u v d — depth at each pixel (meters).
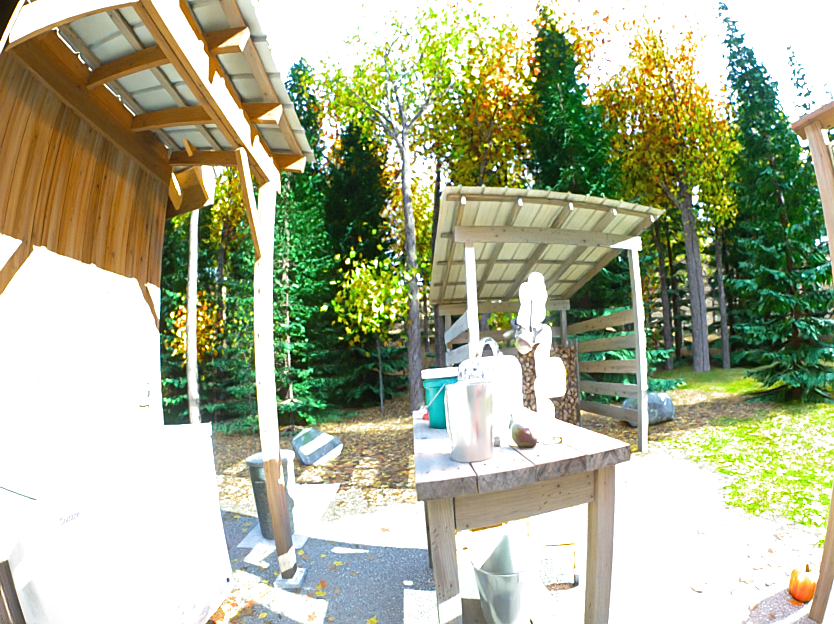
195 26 0.642
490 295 5.614
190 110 1.164
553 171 8.781
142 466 0.885
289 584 1.629
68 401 0.776
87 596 0.439
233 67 1.017
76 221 0.764
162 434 1.112
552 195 3.087
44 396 0.600
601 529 0.871
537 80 9.275
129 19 0.497
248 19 0.792
